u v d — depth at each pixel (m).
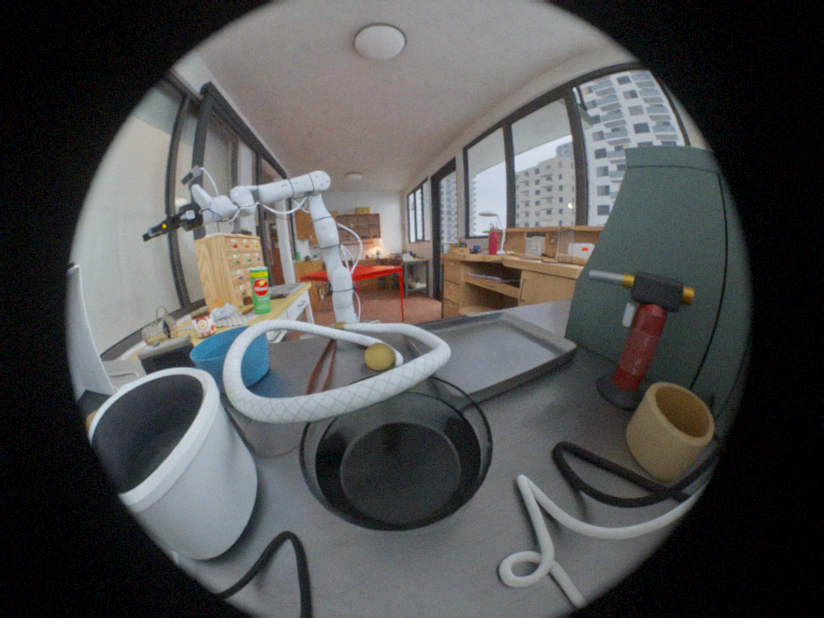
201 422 0.068
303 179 0.599
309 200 0.705
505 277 1.555
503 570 0.051
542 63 0.601
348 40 0.549
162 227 0.237
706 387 0.075
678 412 0.086
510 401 0.195
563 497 0.089
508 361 0.265
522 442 0.144
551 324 0.384
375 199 4.421
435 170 2.758
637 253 0.176
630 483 0.072
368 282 4.448
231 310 0.658
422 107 1.412
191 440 0.056
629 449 0.100
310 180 0.619
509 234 1.599
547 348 0.287
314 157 2.268
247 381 0.214
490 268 1.640
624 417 0.135
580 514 0.071
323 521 0.089
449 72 0.915
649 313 0.126
